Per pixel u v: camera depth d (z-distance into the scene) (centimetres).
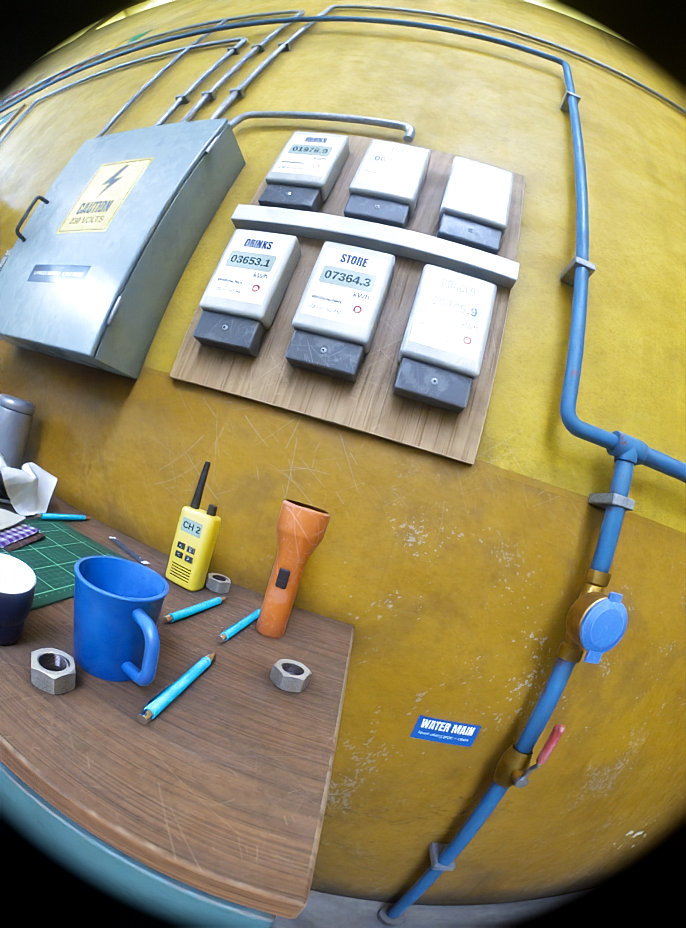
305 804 17.4
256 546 58.6
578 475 55.9
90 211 53.0
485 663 53.9
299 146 58.9
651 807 44.0
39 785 10.5
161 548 59.7
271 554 58.3
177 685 25.0
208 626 39.8
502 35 70.8
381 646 55.5
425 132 65.3
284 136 67.7
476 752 51.9
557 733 39.9
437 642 54.9
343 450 59.1
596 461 55.8
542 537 55.4
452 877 47.2
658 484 54.3
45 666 19.7
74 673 19.5
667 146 61.6
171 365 63.0
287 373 59.4
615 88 65.4
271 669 35.1
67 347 49.6
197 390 62.0
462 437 56.4
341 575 57.2
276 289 56.6
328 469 59.0
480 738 52.2
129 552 51.5
